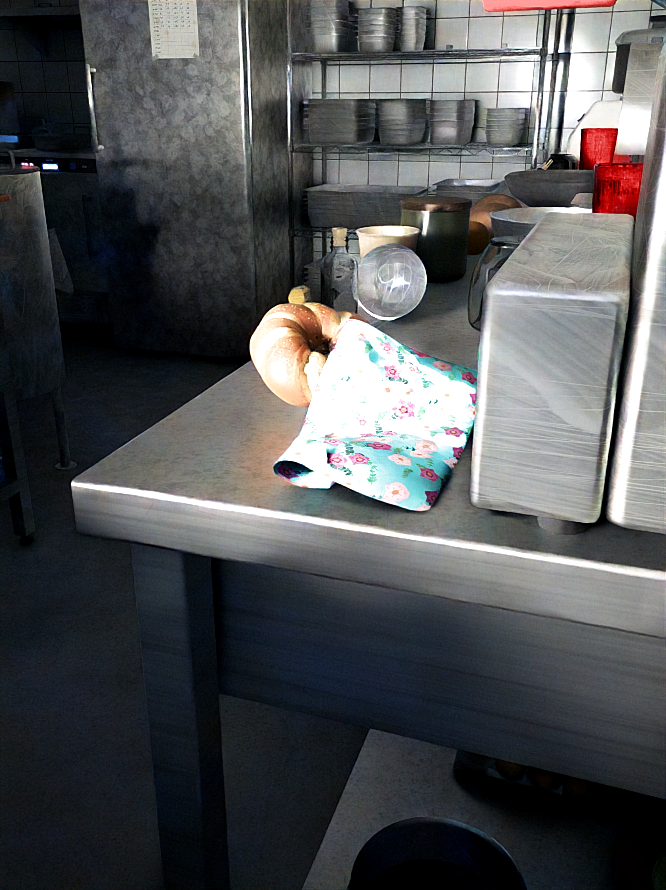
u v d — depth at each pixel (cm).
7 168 236.1
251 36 334.3
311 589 58.2
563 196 161.7
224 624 61.9
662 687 52.1
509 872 102.3
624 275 43.0
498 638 54.7
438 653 56.6
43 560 221.2
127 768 152.5
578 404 41.9
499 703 56.5
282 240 390.0
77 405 333.3
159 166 356.7
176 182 356.8
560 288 40.4
